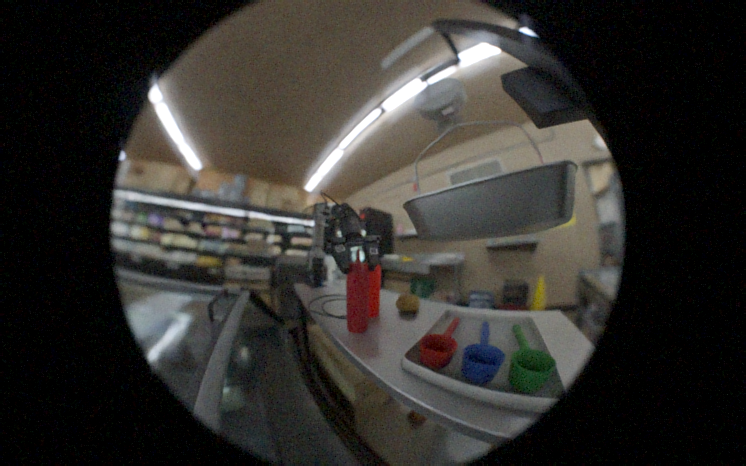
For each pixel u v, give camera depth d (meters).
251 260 2.743
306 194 4.352
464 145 1.839
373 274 0.338
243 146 1.740
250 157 2.138
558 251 0.606
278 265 1.451
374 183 3.840
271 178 3.244
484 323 0.171
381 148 2.397
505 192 0.113
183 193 1.110
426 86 0.299
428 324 0.255
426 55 0.569
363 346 0.192
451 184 2.081
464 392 0.053
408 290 2.045
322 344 0.388
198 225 1.586
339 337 0.217
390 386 0.097
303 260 1.490
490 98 0.800
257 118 1.254
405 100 1.275
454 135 1.749
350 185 4.081
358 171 3.286
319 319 0.287
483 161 1.574
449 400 0.053
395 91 1.148
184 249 1.352
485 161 1.545
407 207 0.249
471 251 1.717
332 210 0.460
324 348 0.365
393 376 0.114
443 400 0.056
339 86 1.075
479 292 1.335
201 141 1.051
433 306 0.357
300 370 0.253
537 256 0.871
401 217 2.941
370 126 1.832
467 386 0.056
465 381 0.072
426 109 0.309
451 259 1.685
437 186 2.311
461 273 1.725
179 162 1.075
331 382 0.289
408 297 0.329
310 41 0.407
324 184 3.957
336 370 0.270
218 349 0.072
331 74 0.883
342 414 0.193
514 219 0.109
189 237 1.500
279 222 3.443
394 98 1.205
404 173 2.991
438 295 1.685
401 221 2.929
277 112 1.284
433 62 0.634
